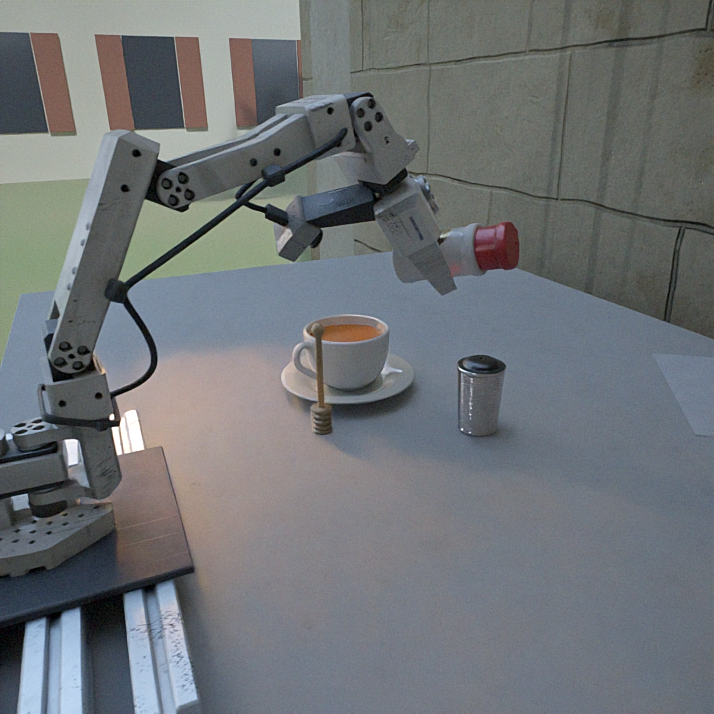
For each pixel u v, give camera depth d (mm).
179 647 329
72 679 312
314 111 383
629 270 1123
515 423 613
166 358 785
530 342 816
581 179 1193
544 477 525
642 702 328
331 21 2142
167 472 475
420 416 630
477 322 893
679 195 1002
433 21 1567
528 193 1343
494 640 367
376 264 1222
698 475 524
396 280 1110
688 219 995
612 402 652
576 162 1198
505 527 464
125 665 355
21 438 379
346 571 423
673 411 631
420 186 473
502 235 465
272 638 371
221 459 560
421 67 1656
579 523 467
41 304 1010
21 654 363
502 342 818
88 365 379
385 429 606
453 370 736
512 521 471
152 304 1000
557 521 470
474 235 479
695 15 926
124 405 664
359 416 632
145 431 610
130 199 349
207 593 406
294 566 429
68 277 364
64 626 343
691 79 949
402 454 563
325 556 438
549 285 1064
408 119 1767
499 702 329
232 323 907
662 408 637
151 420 631
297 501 499
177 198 364
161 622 346
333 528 466
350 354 630
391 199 443
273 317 929
